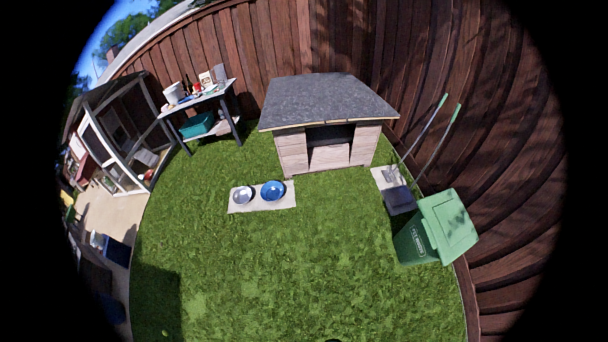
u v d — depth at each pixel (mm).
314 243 1015
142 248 844
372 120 1067
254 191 1352
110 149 694
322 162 1452
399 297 694
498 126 404
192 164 1622
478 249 533
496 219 439
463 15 289
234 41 1314
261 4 1030
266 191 1321
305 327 627
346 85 1319
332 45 1574
